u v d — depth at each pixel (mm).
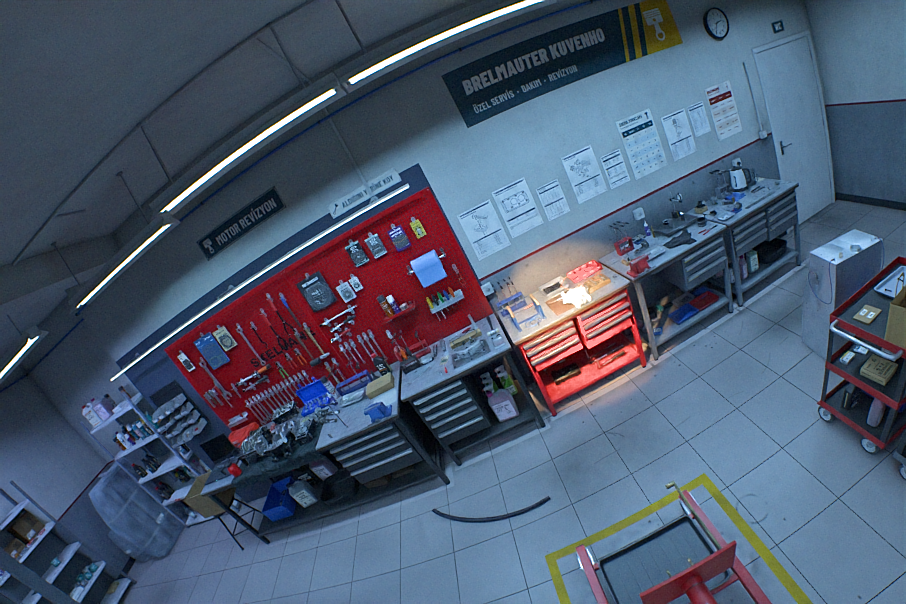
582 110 2666
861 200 2899
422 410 2691
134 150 1633
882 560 929
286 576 2521
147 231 1849
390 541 2524
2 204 1065
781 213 2547
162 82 1266
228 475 2678
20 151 918
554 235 3011
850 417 1413
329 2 1482
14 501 2410
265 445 2788
